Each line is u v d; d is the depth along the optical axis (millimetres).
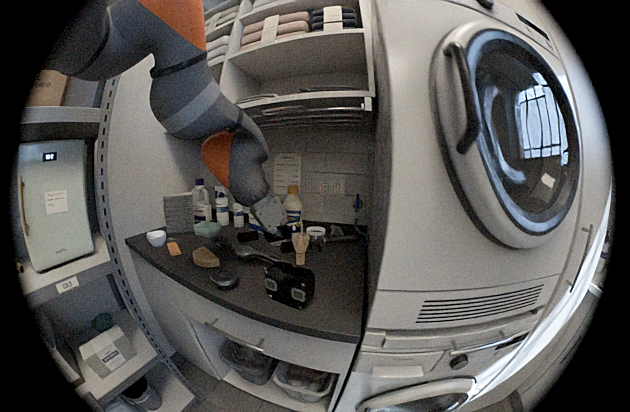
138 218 678
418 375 249
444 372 262
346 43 529
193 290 417
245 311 363
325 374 630
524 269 186
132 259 613
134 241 584
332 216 912
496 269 213
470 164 182
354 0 452
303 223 941
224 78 623
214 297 389
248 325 393
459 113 174
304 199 938
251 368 656
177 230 766
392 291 281
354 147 833
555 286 140
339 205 894
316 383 601
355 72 757
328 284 487
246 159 403
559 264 134
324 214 921
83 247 232
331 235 824
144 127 647
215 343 642
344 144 843
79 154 210
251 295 415
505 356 193
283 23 552
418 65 210
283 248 680
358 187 856
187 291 454
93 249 270
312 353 352
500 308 211
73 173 197
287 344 368
